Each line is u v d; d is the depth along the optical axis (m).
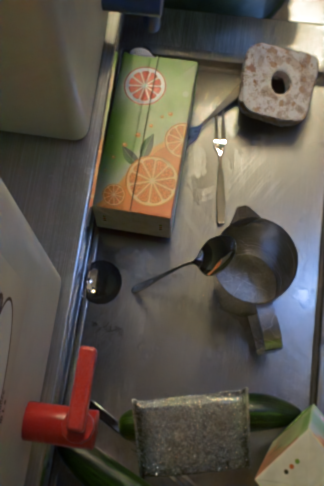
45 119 0.576
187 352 0.810
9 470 0.476
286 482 0.569
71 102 0.547
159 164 0.802
